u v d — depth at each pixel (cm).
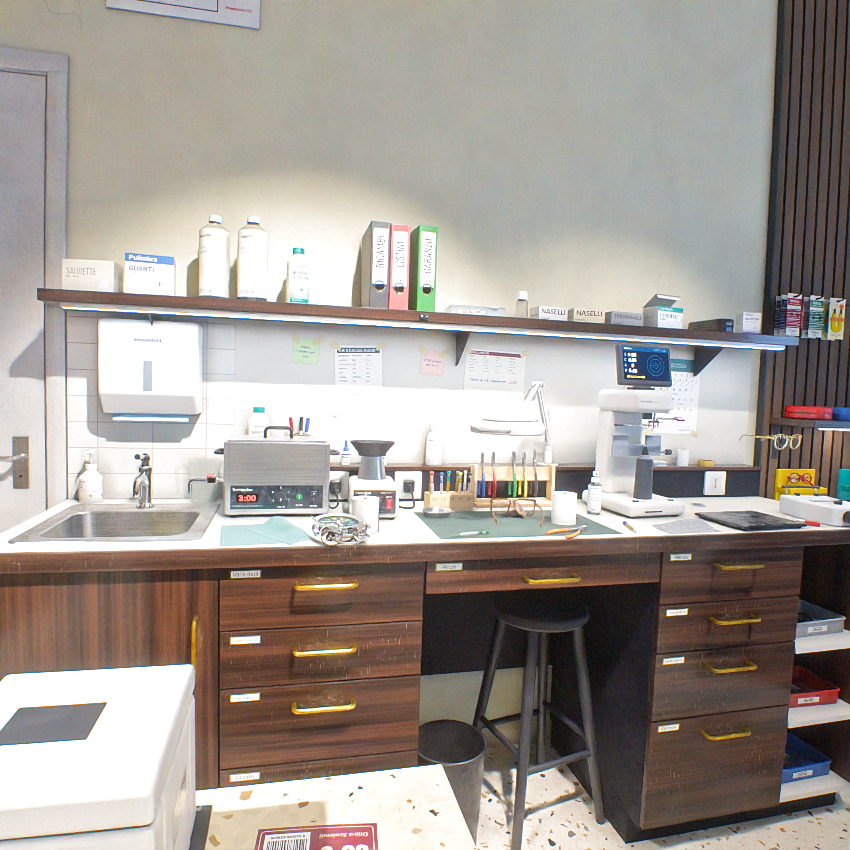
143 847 28.3
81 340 165.6
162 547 121.7
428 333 188.5
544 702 188.4
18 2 156.5
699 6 203.6
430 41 183.1
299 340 179.3
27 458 165.2
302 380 180.5
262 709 128.0
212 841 40.6
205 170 170.9
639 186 203.1
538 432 145.4
